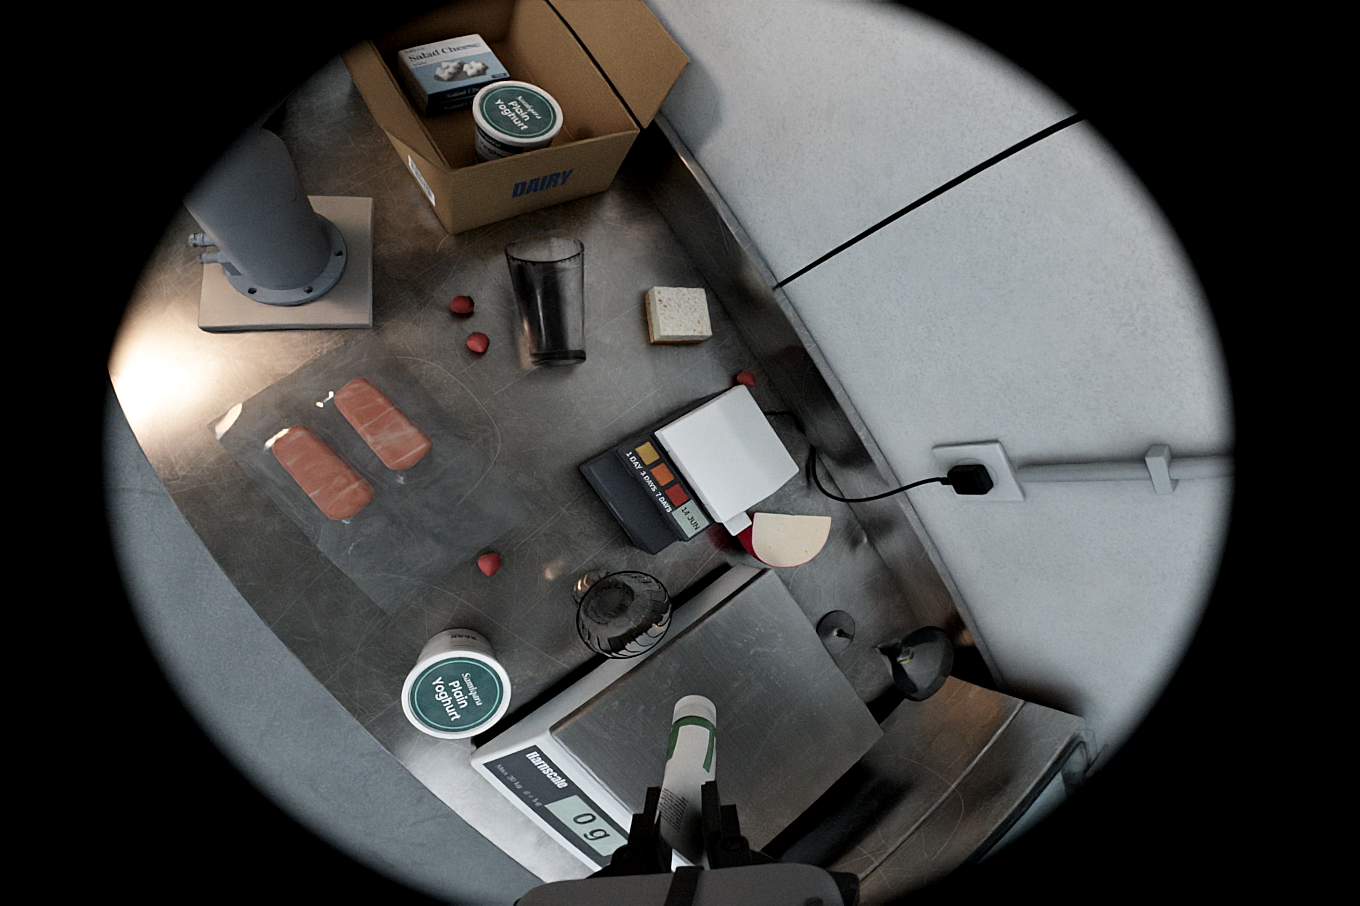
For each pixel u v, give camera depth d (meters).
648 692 0.487
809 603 0.692
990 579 0.616
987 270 0.395
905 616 0.763
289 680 1.136
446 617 0.510
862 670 0.721
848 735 0.581
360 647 0.474
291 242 0.382
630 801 0.468
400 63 0.491
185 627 1.046
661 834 0.177
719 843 0.163
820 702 0.567
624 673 0.508
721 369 0.667
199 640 1.057
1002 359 0.435
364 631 0.477
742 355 0.682
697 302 0.620
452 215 0.499
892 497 0.645
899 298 0.483
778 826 0.532
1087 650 0.541
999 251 0.377
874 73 0.354
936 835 0.485
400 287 0.518
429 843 1.210
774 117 0.454
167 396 0.420
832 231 0.493
